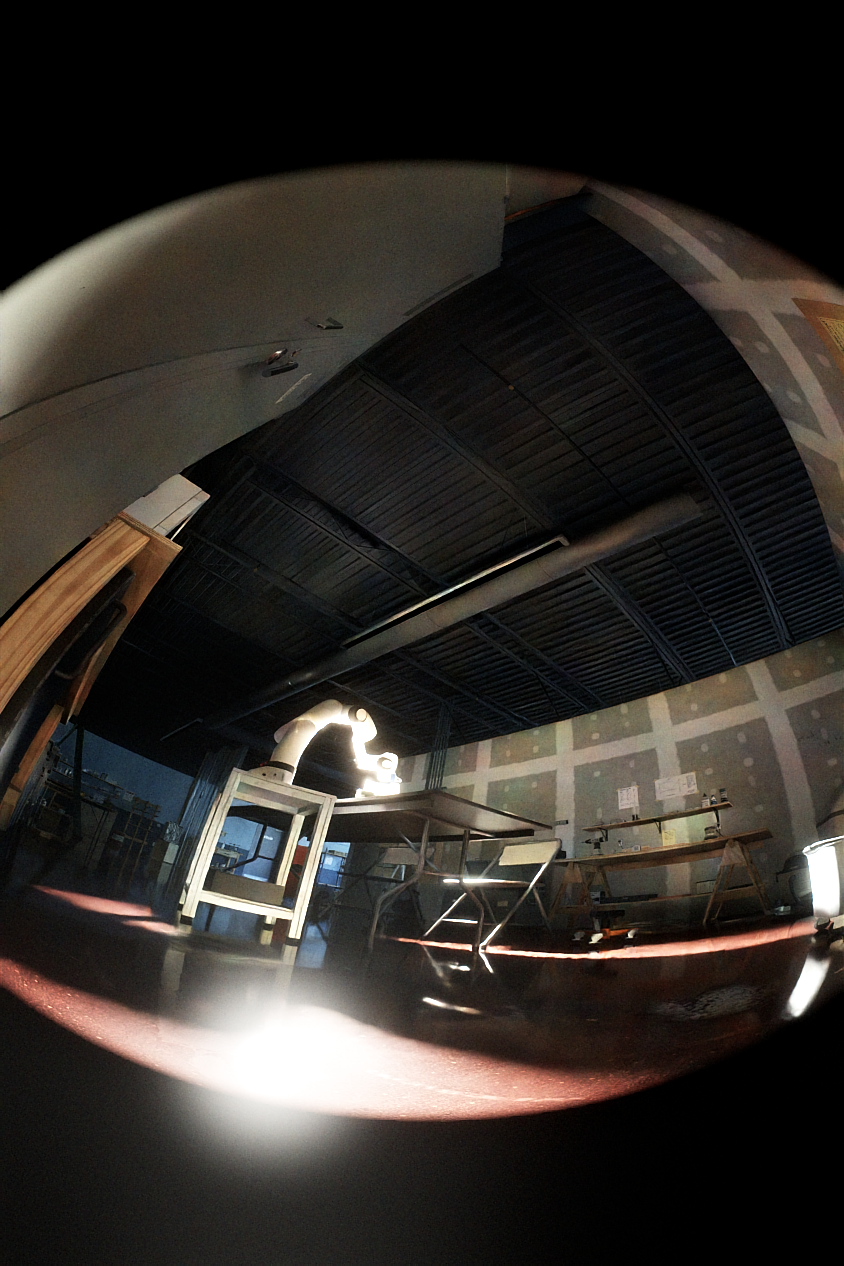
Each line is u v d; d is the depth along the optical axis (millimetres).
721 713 3934
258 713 8748
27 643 505
